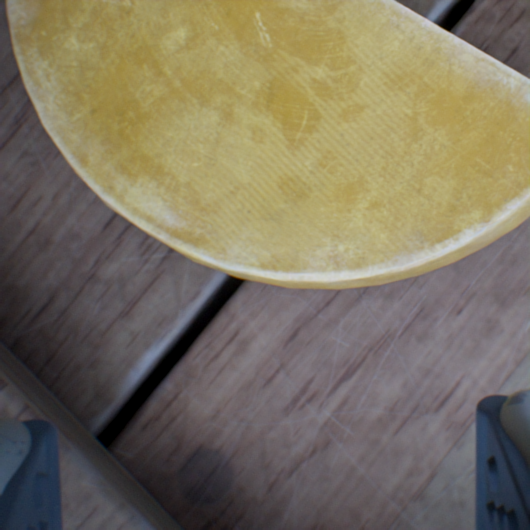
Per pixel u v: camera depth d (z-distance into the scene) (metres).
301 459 0.299
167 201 0.282
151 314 0.308
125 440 0.304
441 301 0.301
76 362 0.308
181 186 0.282
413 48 0.278
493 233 0.276
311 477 0.298
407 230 0.274
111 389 0.306
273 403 0.302
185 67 0.285
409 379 0.299
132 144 0.285
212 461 0.301
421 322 0.300
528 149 0.273
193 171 0.282
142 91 0.286
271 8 0.283
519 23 0.307
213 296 0.314
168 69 0.285
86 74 0.288
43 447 0.117
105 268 0.310
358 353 0.301
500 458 0.115
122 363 0.307
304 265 0.276
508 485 0.112
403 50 0.278
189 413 0.303
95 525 0.284
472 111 0.275
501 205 0.272
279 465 0.300
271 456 0.300
